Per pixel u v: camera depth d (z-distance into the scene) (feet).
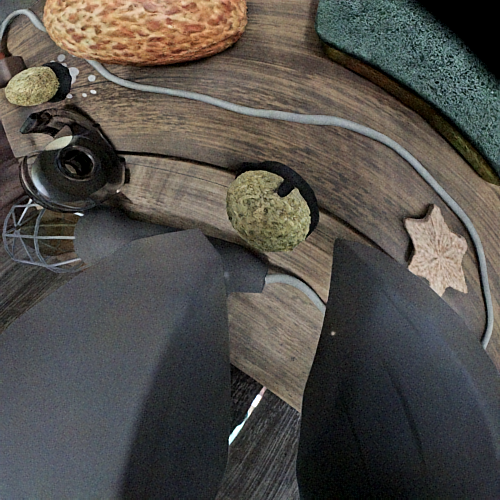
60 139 0.409
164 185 0.521
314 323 0.520
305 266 0.433
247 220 0.339
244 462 0.865
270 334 0.670
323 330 0.187
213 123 0.291
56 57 0.201
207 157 0.378
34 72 0.222
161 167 0.476
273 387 0.823
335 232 0.315
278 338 0.656
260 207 0.305
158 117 0.340
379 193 0.164
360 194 0.203
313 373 0.223
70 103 0.382
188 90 0.236
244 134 0.276
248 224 0.345
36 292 1.386
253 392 0.970
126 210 0.679
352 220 0.261
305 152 0.224
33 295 1.379
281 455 0.849
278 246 0.348
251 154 0.309
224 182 0.412
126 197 0.633
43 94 0.309
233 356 0.876
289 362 0.684
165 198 0.556
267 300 0.592
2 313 1.361
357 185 0.194
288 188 0.270
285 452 0.850
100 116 0.400
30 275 1.470
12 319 1.324
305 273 0.446
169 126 0.352
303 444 0.228
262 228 0.331
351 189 0.212
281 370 0.735
